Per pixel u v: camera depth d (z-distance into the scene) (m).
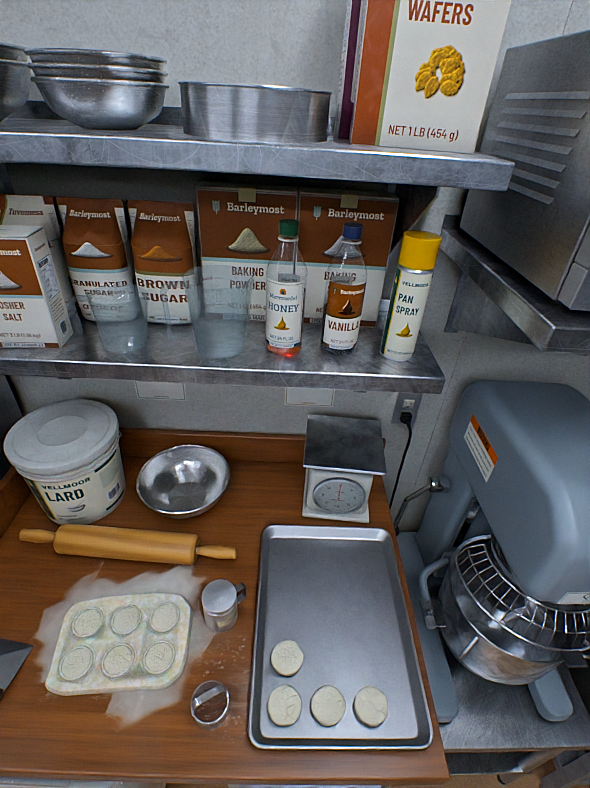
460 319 0.978
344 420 1.114
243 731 0.713
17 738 0.682
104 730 0.701
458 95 0.574
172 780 0.667
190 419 1.209
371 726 0.724
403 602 0.896
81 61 0.515
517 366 1.103
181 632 0.825
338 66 0.724
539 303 0.563
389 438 1.257
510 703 1.056
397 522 1.226
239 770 0.669
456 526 1.131
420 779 0.673
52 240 0.781
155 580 0.930
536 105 0.584
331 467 0.968
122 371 0.753
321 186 0.841
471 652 0.946
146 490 1.090
